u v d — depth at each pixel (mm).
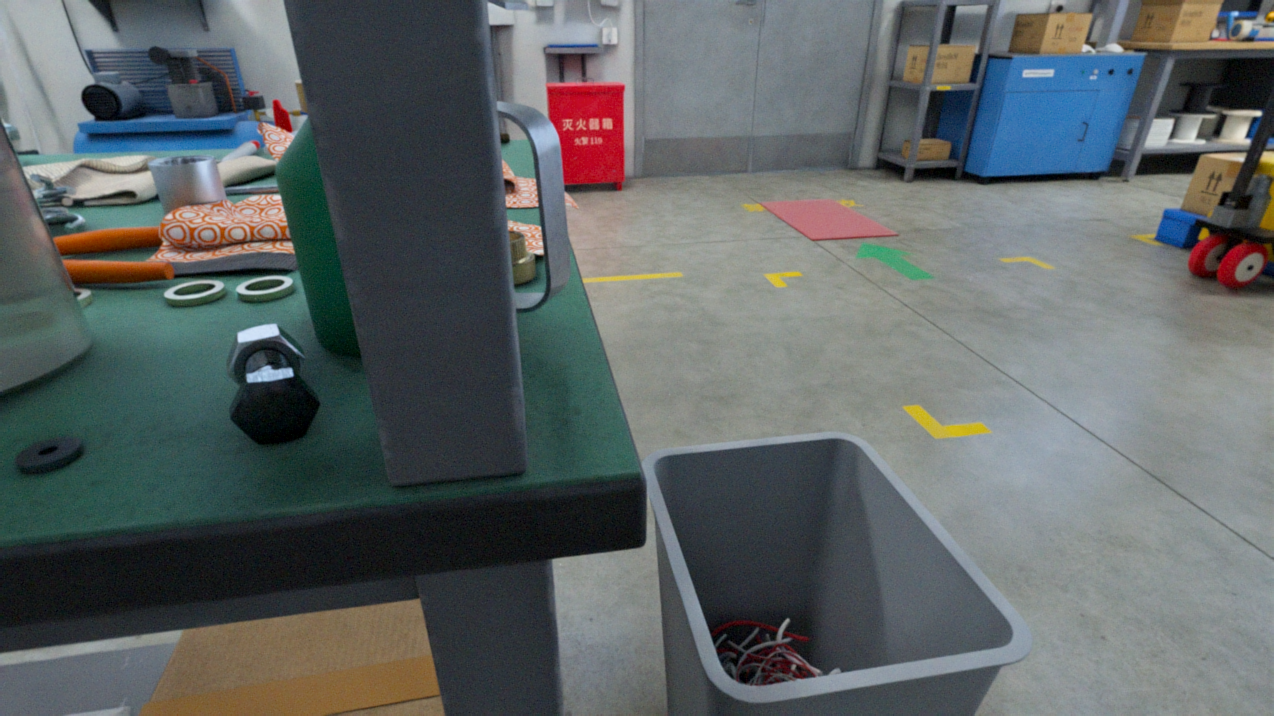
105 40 3576
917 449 1590
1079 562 1255
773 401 1797
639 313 2350
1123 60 3919
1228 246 2524
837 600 907
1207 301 2418
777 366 1980
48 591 177
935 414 1732
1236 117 4311
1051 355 2034
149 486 190
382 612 718
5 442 210
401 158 146
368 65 137
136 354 266
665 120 4266
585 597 1185
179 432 215
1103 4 4394
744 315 2328
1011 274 2690
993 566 1247
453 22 136
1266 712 980
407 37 136
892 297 2472
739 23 4071
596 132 3880
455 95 142
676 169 4425
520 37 3905
